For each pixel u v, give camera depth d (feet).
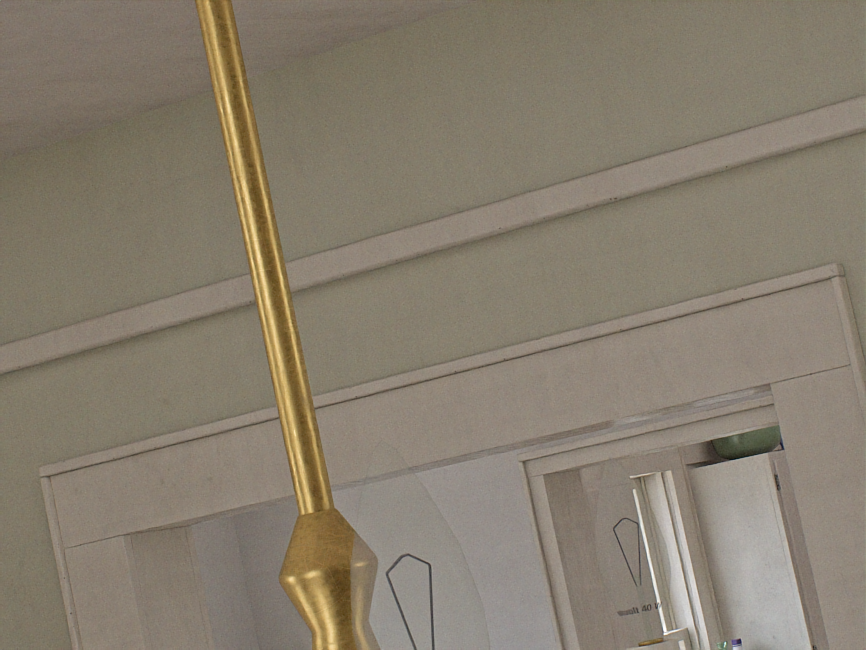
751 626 24.542
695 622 24.416
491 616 16.132
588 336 10.278
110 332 11.514
